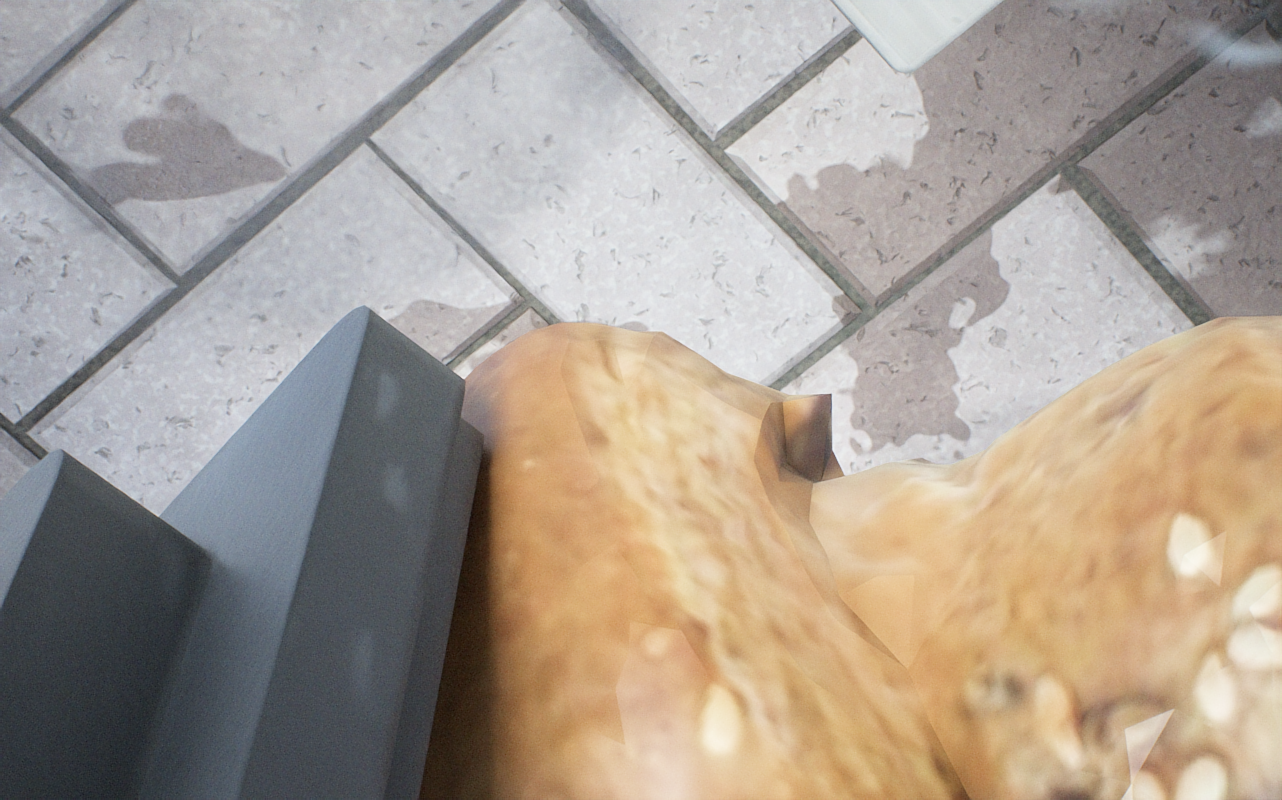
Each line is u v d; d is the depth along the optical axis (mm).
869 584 115
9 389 1281
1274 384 105
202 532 114
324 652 95
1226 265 1276
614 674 108
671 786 105
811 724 107
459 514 110
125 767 97
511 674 110
